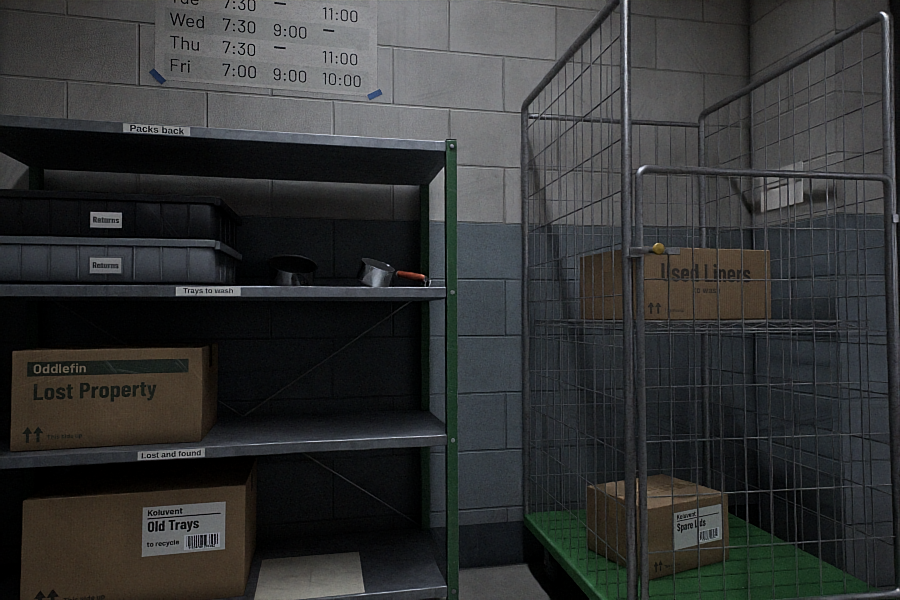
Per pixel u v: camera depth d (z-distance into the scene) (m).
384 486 2.081
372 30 2.116
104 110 1.933
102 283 1.535
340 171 1.895
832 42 1.669
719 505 1.708
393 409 2.094
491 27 2.208
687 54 2.370
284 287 1.569
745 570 1.652
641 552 1.346
